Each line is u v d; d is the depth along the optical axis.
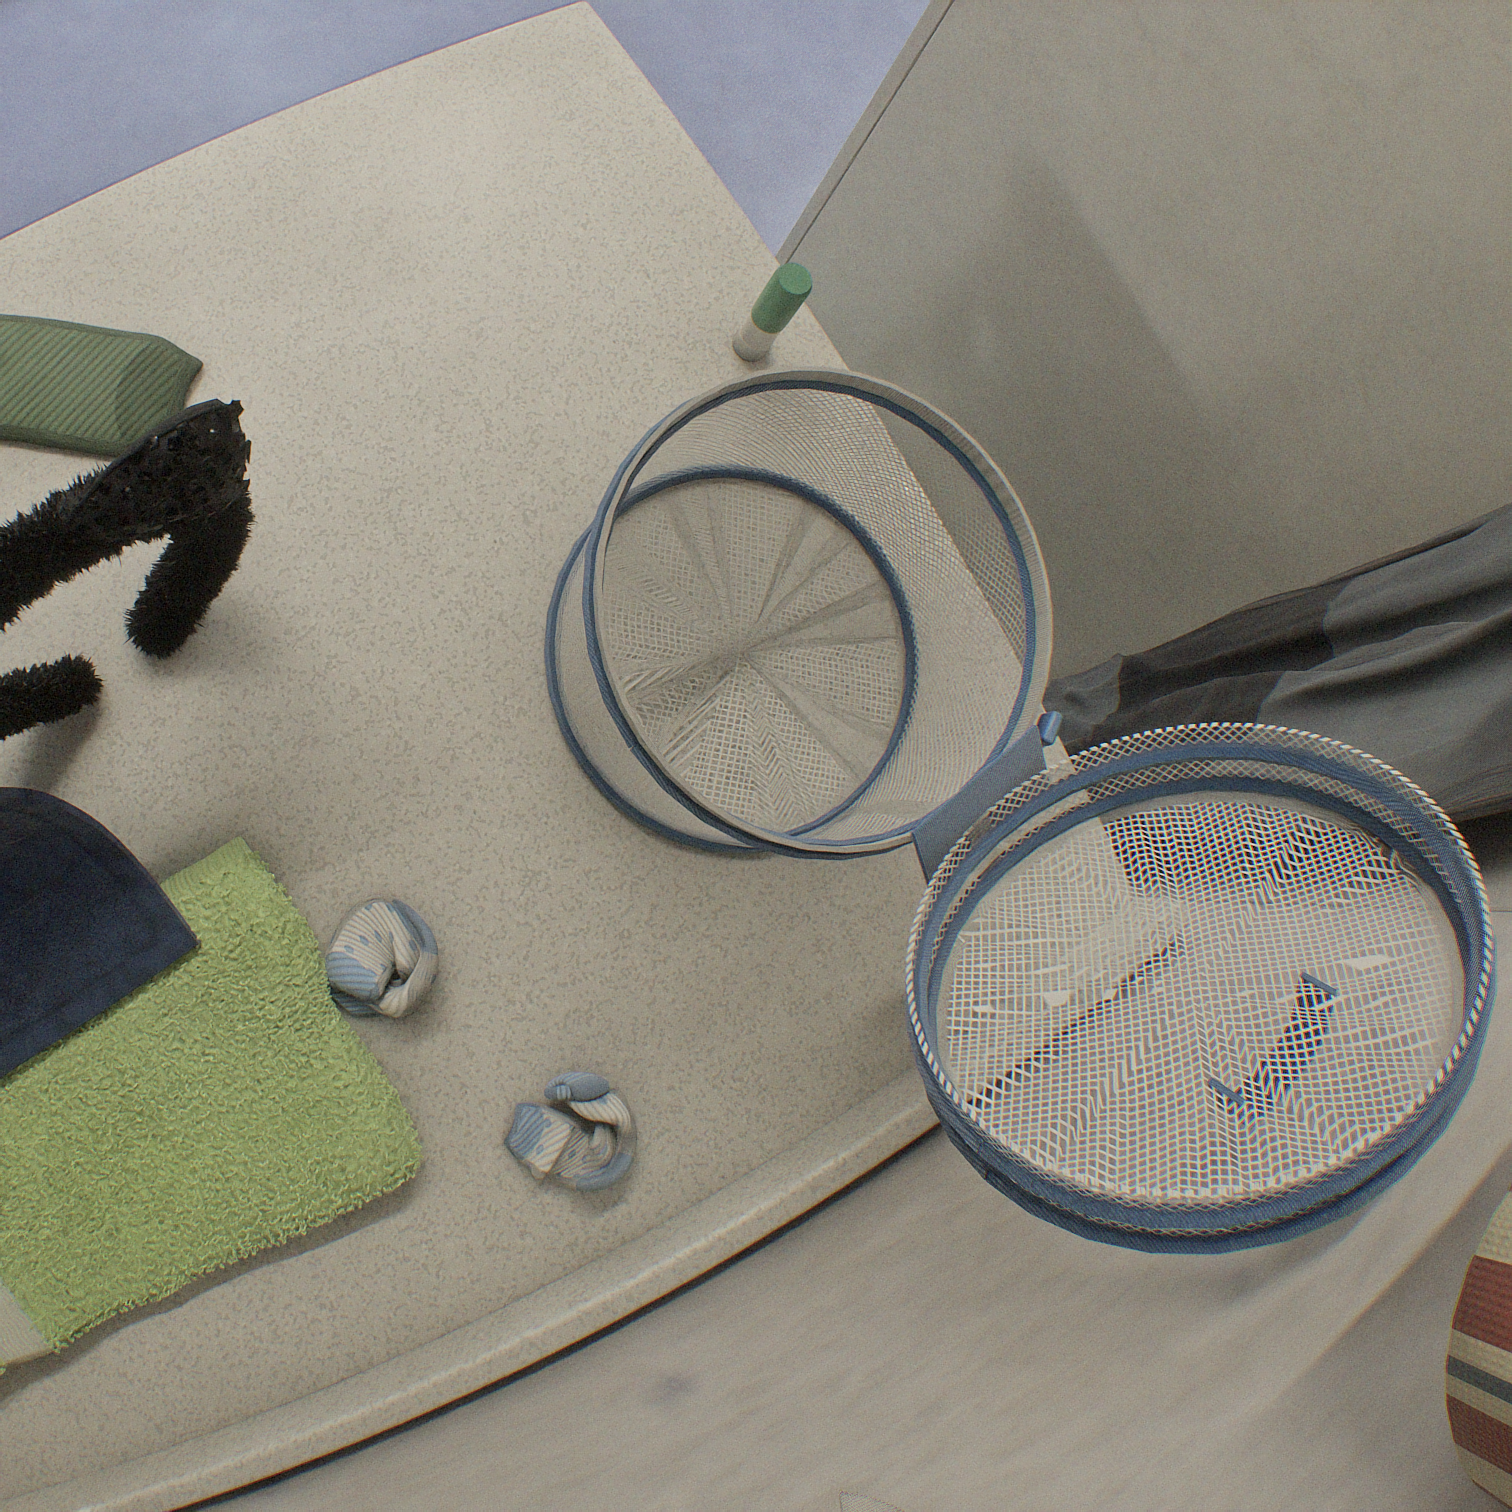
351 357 0.463
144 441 0.280
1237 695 0.507
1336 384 0.534
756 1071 0.400
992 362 0.868
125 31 1.557
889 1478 0.206
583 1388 0.322
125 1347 0.363
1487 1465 0.084
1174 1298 0.208
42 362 0.449
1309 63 0.448
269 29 1.563
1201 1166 0.252
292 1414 0.347
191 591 0.401
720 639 0.440
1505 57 0.333
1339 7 0.411
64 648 0.430
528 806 0.422
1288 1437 0.143
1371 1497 0.114
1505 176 0.364
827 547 0.449
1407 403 0.487
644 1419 0.287
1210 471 0.675
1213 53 0.508
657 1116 0.395
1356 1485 0.119
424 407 0.459
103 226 0.475
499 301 0.472
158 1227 0.356
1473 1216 0.158
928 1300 0.274
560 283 0.475
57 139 1.505
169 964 0.377
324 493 0.449
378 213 0.481
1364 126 0.435
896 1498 0.198
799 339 0.474
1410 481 0.505
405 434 0.456
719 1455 0.251
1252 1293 0.190
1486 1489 0.085
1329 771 0.252
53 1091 0.368
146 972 0.376
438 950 0.408
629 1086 0.397
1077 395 0.783
